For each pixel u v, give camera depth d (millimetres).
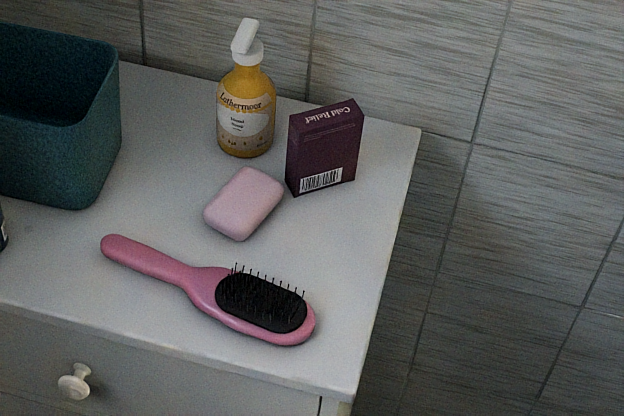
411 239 1338
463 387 1572
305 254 1035
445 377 1566
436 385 1587
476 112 1144
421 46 1094
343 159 1067
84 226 1038
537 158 1176
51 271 999
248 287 978
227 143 1100
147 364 1021
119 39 1199
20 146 979
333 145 1042
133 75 1185
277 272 1018
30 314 978
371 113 1187
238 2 1112
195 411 1071
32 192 1035
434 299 1423
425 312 1454
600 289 1317
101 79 1065
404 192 1099
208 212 1030
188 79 1187
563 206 1221
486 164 1201
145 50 1203
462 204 1263
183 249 1028
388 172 1115
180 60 1200
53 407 1157
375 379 1618
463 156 1202
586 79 1070
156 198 1068
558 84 1085
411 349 1529
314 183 1077
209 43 1168
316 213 1071
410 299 1437
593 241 1253
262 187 1051
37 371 1097
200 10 1134
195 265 1016
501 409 1593
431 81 1127
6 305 977
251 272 1016
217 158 1111
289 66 1164
